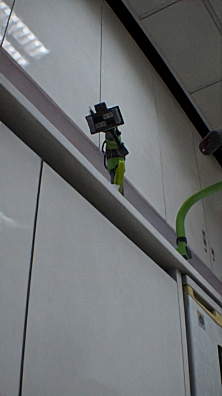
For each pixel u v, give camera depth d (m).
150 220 2.024
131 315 0.853
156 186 2.017
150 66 2.620
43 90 1.442
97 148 1.645
